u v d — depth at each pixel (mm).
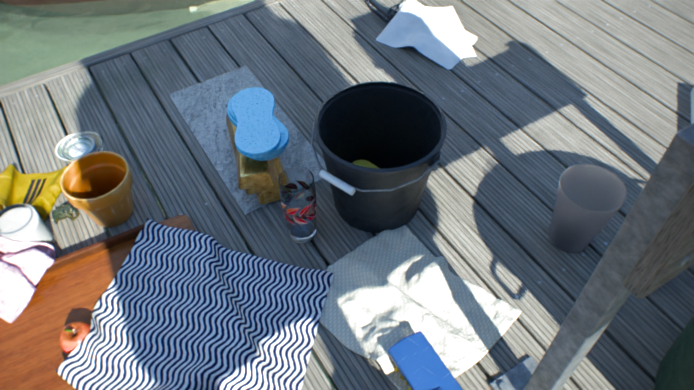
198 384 989
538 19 1756
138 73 1634
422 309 1092
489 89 1550
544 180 1338
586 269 1178
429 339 1076
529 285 1158
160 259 1178
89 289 1138
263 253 1225
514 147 1409
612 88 1540
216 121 1493
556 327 1098
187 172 1381
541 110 1491
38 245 1191
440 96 1538
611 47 1656
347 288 1157
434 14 1719
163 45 1719
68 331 1015
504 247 1219
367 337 1073
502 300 1129
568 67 1602
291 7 1832
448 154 1398
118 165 1267
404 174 1073
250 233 1260
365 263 1170
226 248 1235
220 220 1285
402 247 1216
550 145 1409
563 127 1449
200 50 1697
